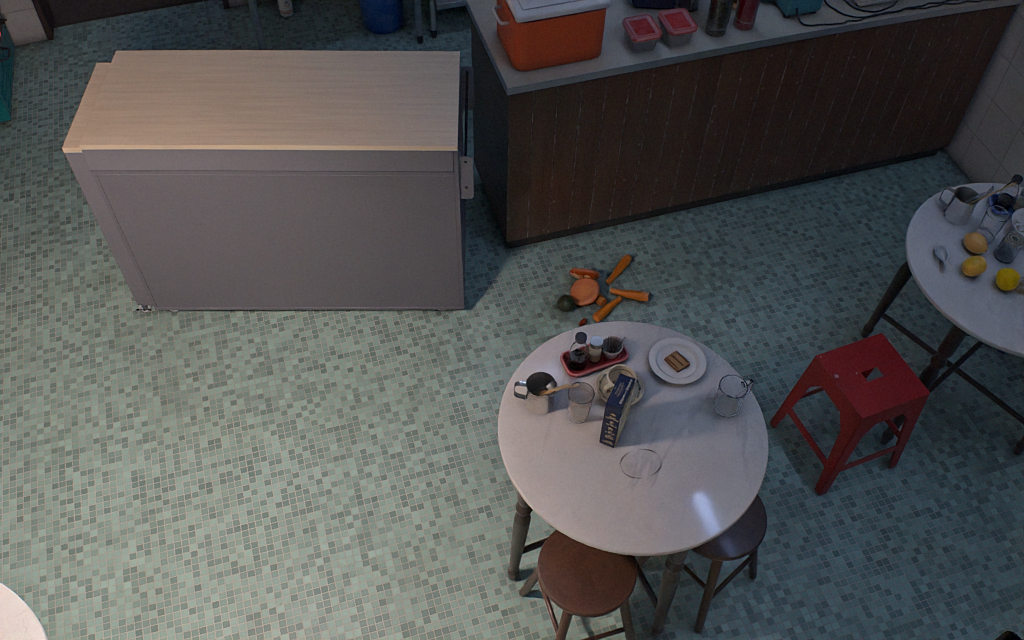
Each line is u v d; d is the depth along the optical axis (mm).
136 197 3227
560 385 2703
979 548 3217
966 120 4249
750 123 3822
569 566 2687
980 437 3488
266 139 3062
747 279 3942
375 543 3201
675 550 2403
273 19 5000
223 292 3643
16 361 3639
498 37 3454
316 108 3159
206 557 3164
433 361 3665
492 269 3959
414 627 3028
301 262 3507
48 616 3030
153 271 3538
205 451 3410
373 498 3303
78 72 4716
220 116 3127
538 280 3925
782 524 3265
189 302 3690
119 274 3913
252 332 3740
